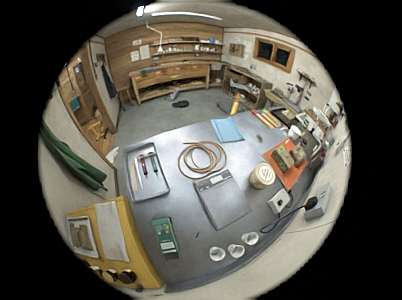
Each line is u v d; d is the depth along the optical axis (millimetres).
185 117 2139
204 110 2301
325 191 154
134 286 139
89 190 654
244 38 1506
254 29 1045
